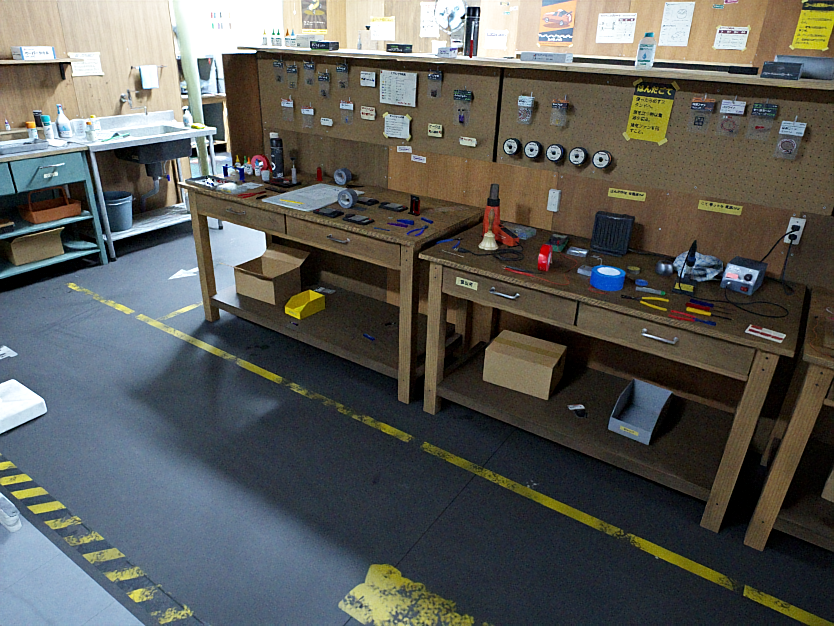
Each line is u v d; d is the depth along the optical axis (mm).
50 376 2808
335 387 2800
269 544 1940
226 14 7066
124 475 2212
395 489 2192
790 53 4049
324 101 3091
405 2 5703
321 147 3213
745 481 2285
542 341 2605
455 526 2036
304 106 3144
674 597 1800
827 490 1966
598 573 1874
